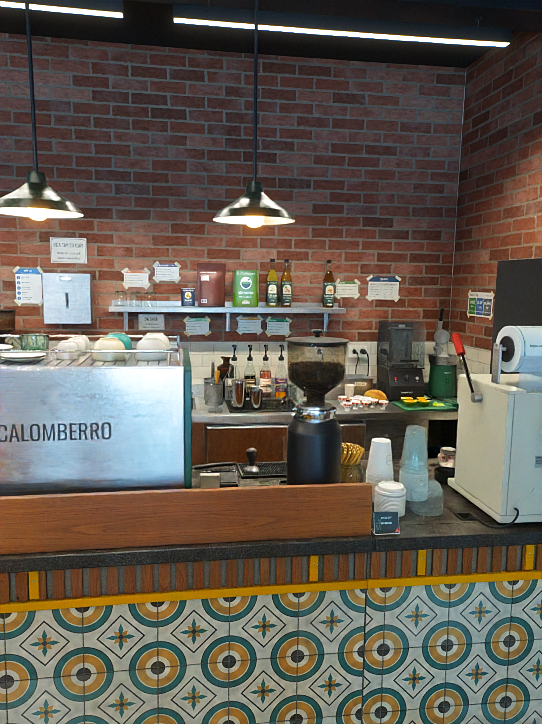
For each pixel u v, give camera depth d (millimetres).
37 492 1609
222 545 1608
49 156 3574
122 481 1639
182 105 3642
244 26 2564
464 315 3884
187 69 3621
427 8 2609
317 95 3751
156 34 3410
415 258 3994
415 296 4033
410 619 1787
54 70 3514
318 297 3937
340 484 1659
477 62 3724
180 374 1620
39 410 1579
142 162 3656
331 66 3742
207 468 2268
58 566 1545
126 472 1637
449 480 2068
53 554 1546
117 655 1667
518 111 3278
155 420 1628
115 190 3654
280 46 3546
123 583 1643
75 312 3609
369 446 3442
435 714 1844
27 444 1587
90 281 3623
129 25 3302
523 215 3228
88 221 3659
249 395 3380
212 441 3258
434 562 1764
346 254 3921
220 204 3759
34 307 3683
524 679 1873
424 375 4123
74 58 3522
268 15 2545
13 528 1536
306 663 1756
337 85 3760
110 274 3721
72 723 1676
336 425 1753
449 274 4047
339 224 3887
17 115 3520
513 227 3318
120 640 1662
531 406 1711
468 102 3831
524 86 3223
